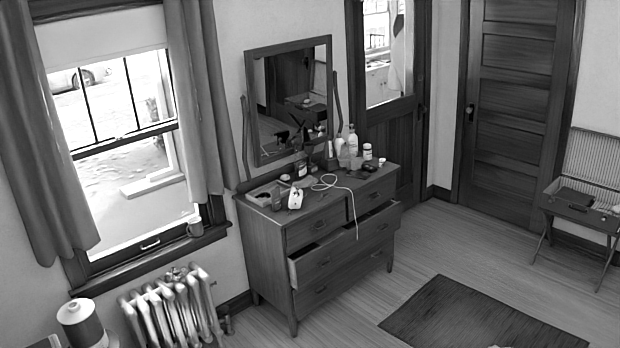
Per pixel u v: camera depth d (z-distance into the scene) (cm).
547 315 260.5
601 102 271.2
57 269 205.2
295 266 236.2
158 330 244.7
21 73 165.8
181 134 223.9
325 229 251.3
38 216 185.1
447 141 384.2
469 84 348.4
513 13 300.6
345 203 259.3
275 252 243.8
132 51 201.2
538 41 293.4
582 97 280.6
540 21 287.2
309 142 278.4
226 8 226.3
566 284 284.1
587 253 309.3
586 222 262.0
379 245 292.4
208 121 226.6
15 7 152.4
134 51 201.8
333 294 277.6
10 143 165.1
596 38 260.1
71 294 208.6
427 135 380.8
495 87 332.5
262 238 250.5
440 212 387.6
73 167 190.9
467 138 367.1
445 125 380.2
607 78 263.0
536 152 322.9
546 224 297.7
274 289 261.1
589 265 298.8
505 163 346.0
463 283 298.5
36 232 183.3
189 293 244.2
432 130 386.7
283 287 250.8
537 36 291.6
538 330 249.7
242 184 260.2
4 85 162.7
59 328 213.3
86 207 199.8
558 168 309.7
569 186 298.0
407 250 340.3
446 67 359.7
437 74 368.3
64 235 192.9
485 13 317.6
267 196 251.9
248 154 263.1
